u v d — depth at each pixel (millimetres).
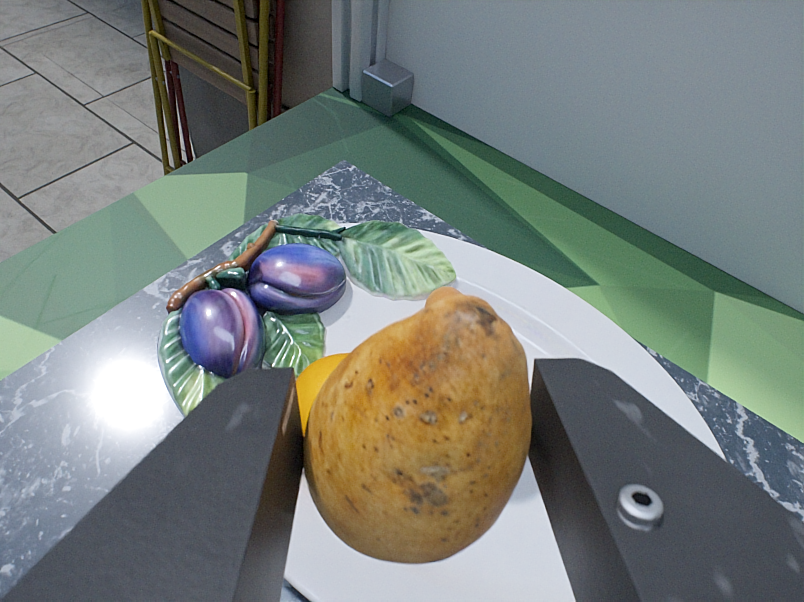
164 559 73
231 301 322
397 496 90
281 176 468
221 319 313
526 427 93
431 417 83
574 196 488
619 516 77
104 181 1671
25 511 280
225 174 463
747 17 335
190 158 1507
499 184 489
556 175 495
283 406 101
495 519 103
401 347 87
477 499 91
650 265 442
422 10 483
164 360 309
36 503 283
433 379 82
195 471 87
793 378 384
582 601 88
